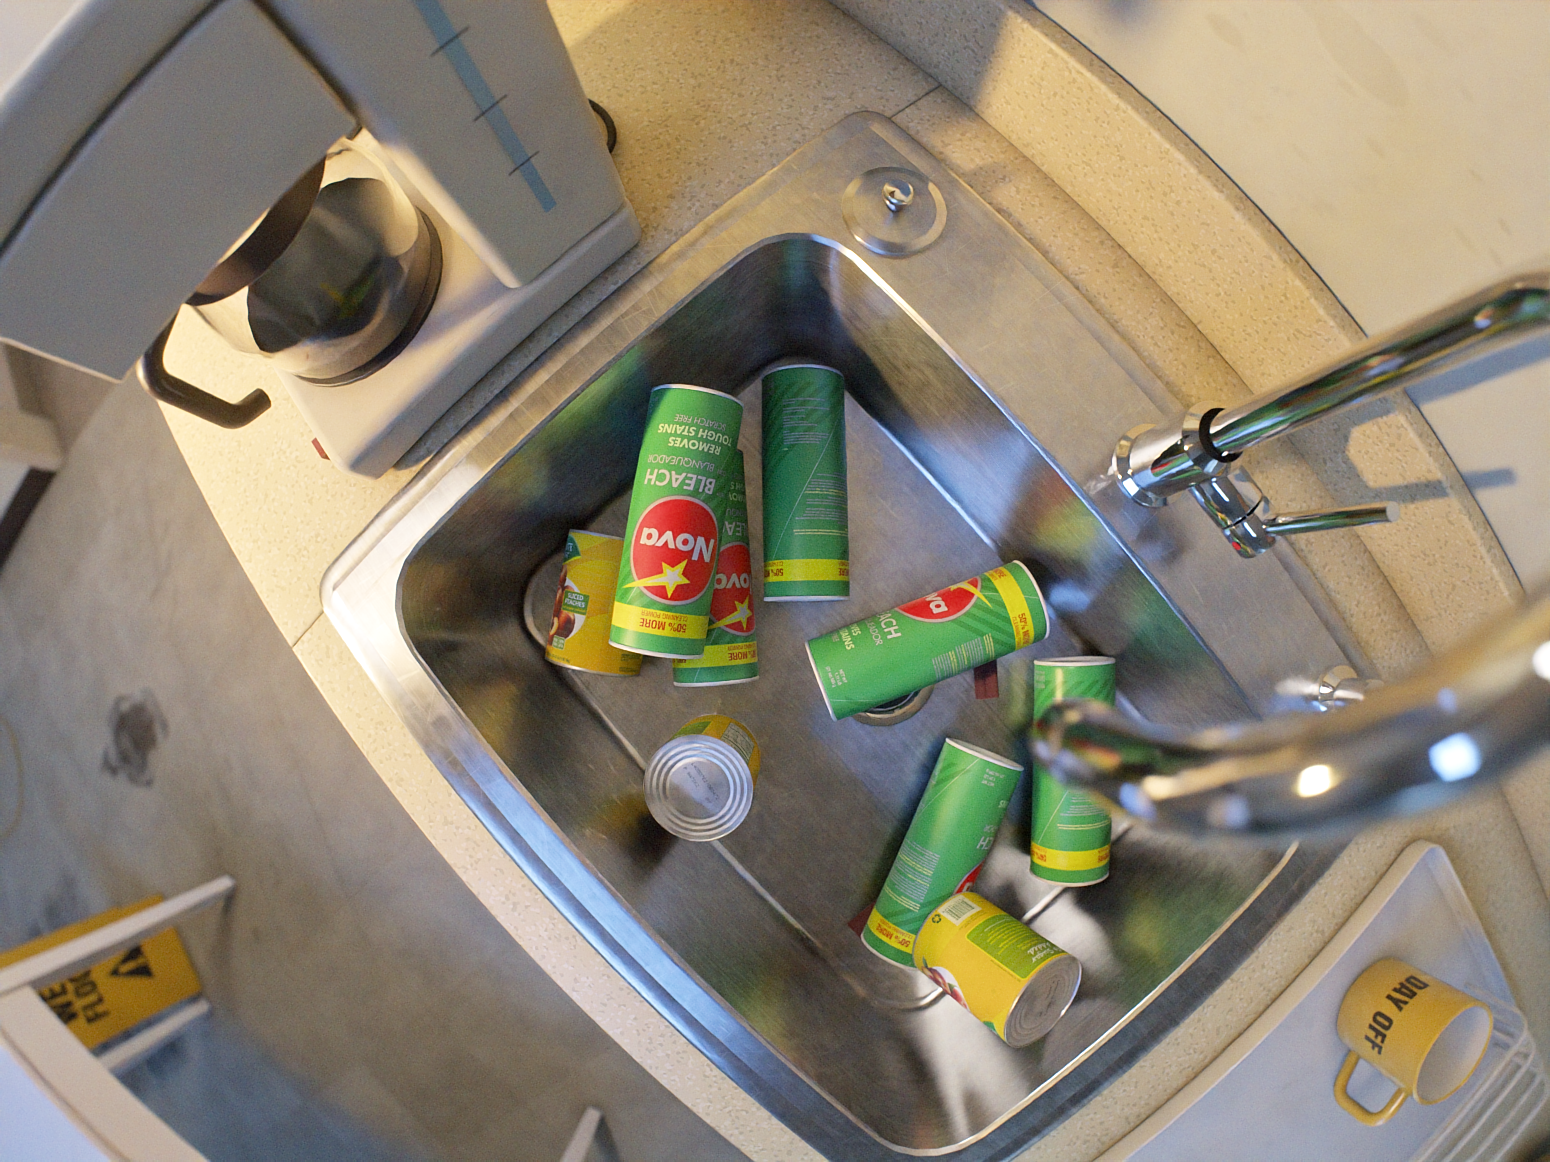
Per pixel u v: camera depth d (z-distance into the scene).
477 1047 1.252
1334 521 0.274
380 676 0.399
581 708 0.553
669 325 0.424
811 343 0.560
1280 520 0.315
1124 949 0.431
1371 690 0.085
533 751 0.438
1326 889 0.378
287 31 0.153
